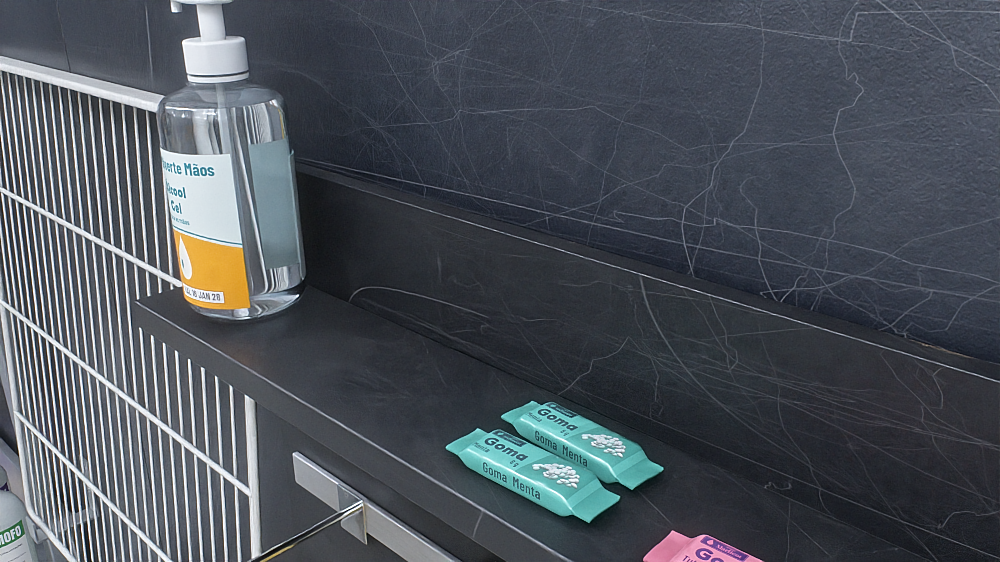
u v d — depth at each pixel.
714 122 0.338
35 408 1.012
